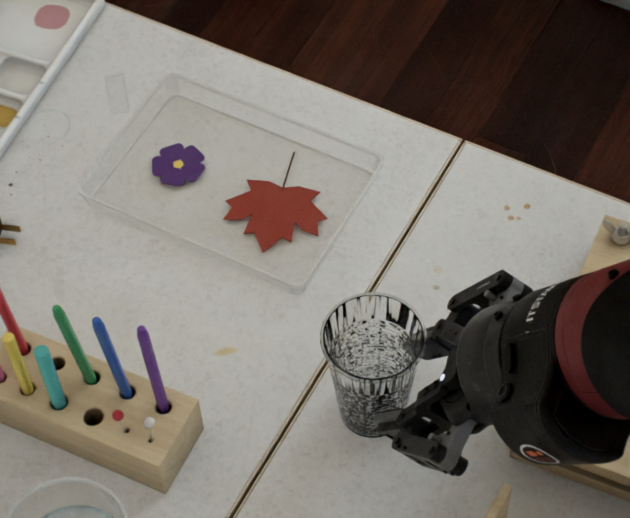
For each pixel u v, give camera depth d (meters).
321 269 1.104
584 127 2.289
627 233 1.060
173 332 1.075
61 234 1.129
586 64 2.365
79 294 1.097
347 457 1.013
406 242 1.117
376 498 0.994
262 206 1.134
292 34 2.419
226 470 1.009
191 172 1.156
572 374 0.772
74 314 1.086
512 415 0.794
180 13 2.452
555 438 0.775
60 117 1.198
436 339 0.972
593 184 2.224
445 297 1.087
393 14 2.439
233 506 0.994
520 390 0.797
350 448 1.017
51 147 1.180
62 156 1.174
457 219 1.128
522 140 2.276
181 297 1.093
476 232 1.121
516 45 2.392
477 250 1.111
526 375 0.798
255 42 2.410
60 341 1.073
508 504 0.899
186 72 1.223
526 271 1.099
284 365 1.057
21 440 1.027
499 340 0.835
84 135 1.186
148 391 0.999
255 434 1.025
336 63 2.379
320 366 1.056
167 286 1.099
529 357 0.800
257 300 1.090
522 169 1.155
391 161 1.163
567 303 0.780
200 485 1.003
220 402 1.040
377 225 1.127
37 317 1.086
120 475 1.009
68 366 1.012
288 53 2.394
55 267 1.112
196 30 2.429
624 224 1.055
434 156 1.165
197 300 1.091
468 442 1.017
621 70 2.355
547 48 2.387
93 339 1.073
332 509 0.990
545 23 2.419
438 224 1.126
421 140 1.175
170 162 1.162
